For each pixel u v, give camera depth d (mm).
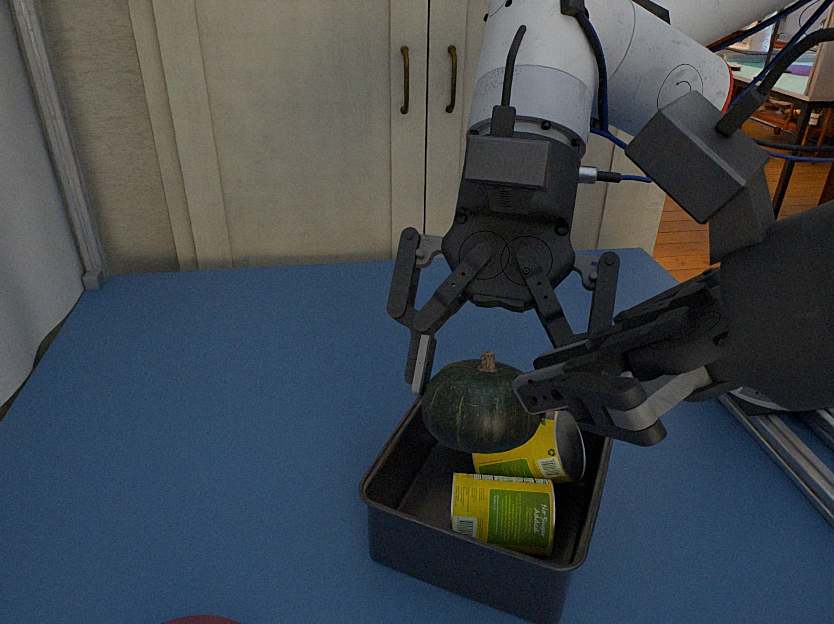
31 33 924
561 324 366
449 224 1334
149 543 640
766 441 771
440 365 925
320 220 1281
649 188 1397
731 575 616
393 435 648
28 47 927
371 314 1052
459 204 386
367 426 805
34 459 741
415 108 1196
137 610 574
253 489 707
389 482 647
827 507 678
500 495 607
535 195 360
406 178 1265
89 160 1238
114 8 1113
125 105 1199
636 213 1421
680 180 228
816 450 775
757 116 4882
